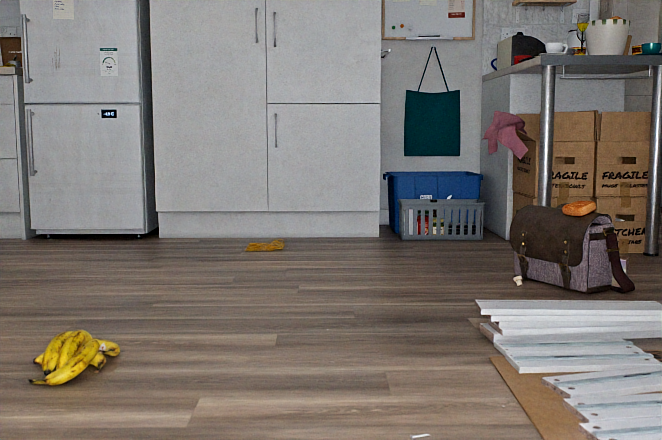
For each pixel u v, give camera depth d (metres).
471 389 1.639
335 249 3.570
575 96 3.758
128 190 3.802
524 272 2.819
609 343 1.913
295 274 2.952
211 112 3.818
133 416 1.486
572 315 1.997
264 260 3.270
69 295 2.579
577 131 3.368
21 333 2.095
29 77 3.721
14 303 2.460
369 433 1.402
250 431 1.412
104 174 3.790
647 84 6.720
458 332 2.102
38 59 3.711
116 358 1.865
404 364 1.815
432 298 2.527
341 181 3.874
